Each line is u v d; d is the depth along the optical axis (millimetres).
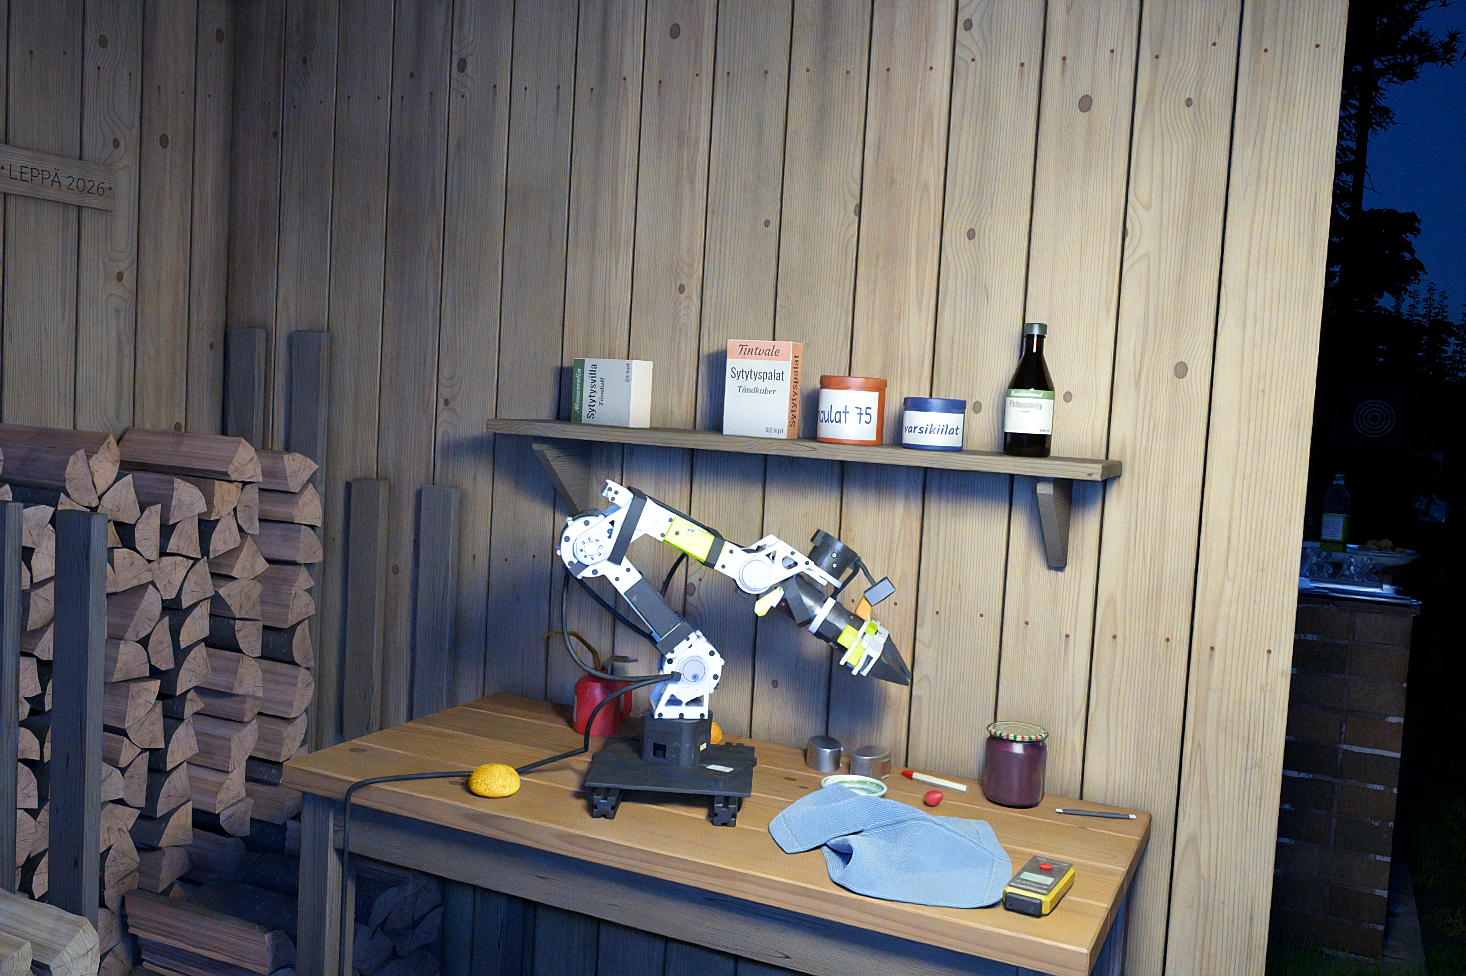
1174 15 1795
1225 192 1777
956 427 1828
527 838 1664
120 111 2338
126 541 2076
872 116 1991
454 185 2339
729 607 2127
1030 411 1769
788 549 1793
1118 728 1862
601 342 2216
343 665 2493
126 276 2377
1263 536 1769
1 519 1727
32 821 1935
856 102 2001
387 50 2394
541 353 2270
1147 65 1813
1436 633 8906
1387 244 11746
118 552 2037
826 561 1816
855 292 2015
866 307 2006
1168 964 1844
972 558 1947
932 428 1819
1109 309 1847
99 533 1660
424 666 2371
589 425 2054
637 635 2205
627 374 2044
